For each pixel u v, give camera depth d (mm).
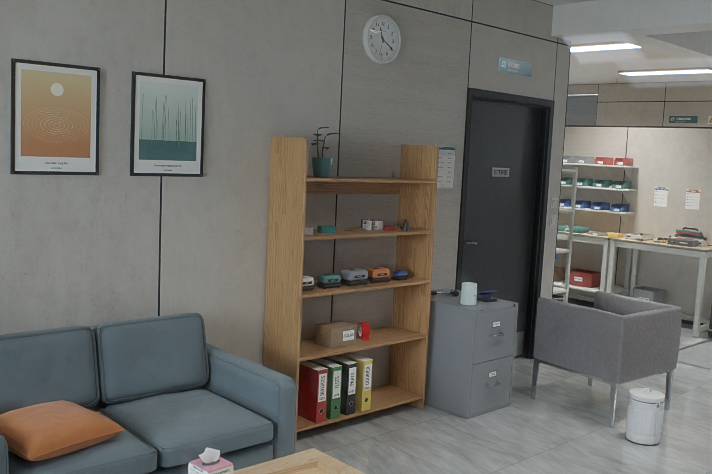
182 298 4057
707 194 7934
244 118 4192
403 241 5047
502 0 5593
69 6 3471
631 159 8479
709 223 7931
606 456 4304
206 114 4028
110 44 3626
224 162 4138
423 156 4885
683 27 5354
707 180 7928
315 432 4483
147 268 3897
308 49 4435
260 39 4202
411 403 5051
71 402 3164
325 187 4607
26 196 3441
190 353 3766
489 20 5517
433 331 5007
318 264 4676
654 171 8358
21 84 3357
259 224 4343
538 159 6241
